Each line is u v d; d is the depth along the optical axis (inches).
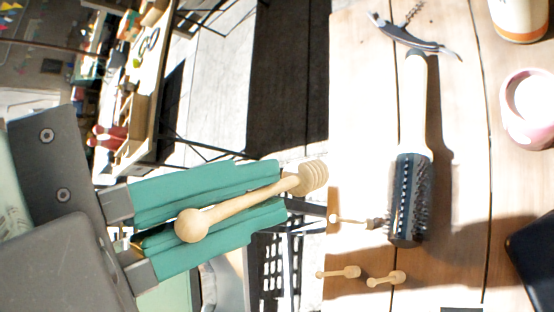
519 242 10.93
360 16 15.00
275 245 64.38
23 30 150.73
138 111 41.62
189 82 87.10
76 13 184.09
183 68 90.33
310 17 48.96
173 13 39.61
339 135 18.08
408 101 13.10
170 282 24.08
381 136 16.02
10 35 142.89
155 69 40.72
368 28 14.86
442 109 13.09
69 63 189.85
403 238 13.62
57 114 2.11
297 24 51.58
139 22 46.31
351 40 15.96
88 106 227.94
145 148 43.51
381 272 17.34
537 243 10.32
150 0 39.66
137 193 3.33
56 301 2.02
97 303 2.30
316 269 57.13
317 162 6.19
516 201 11.37
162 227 4.55
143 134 43.23
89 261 2.16
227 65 70.87
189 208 3.94
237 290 25.79
